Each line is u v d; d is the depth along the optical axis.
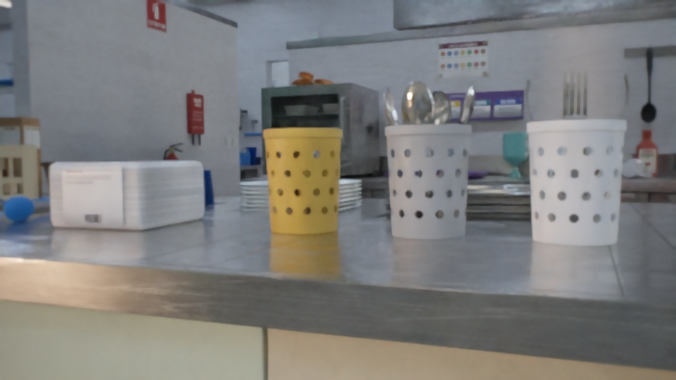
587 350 0.418
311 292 0.493
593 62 2.783
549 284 0.463
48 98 3.321
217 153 4.871
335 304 0.486
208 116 4.748
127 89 3.898
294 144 0.767
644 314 0.404
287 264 0.562
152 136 4.131
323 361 0.511
